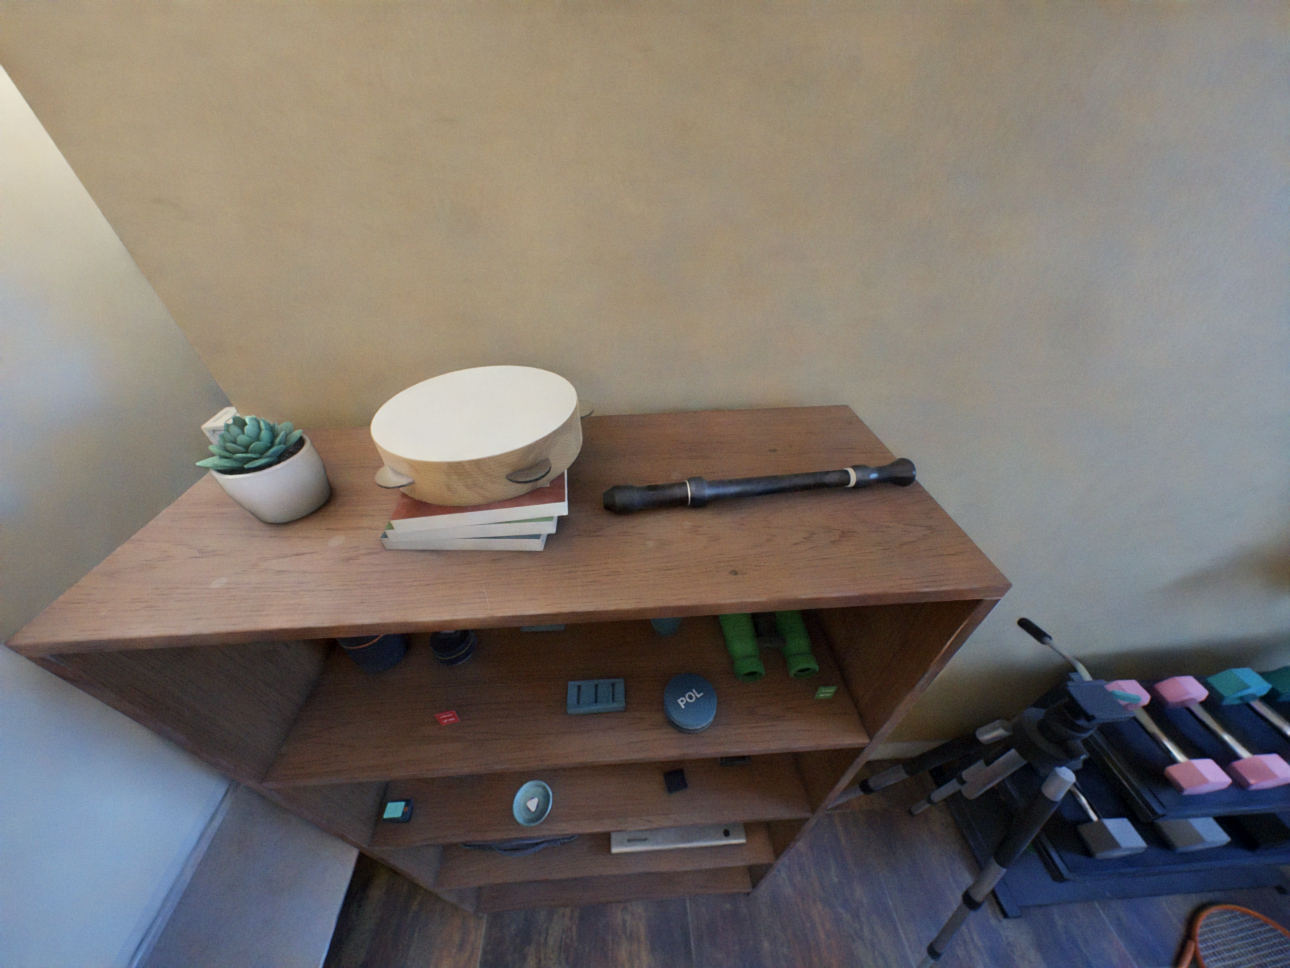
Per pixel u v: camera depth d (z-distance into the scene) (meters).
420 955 1.207
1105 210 0.500
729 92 0.417
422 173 0.443
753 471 0.493
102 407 0.621
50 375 0.565
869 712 0.565
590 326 0.550
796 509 0.441
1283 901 1.258
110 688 0.391
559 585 0.371
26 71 0.382
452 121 0.419
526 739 0.575
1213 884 1.267
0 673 0.500
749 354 0.585
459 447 0.367
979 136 0.450
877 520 0.426
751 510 0.441
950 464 0.727
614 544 0.408
